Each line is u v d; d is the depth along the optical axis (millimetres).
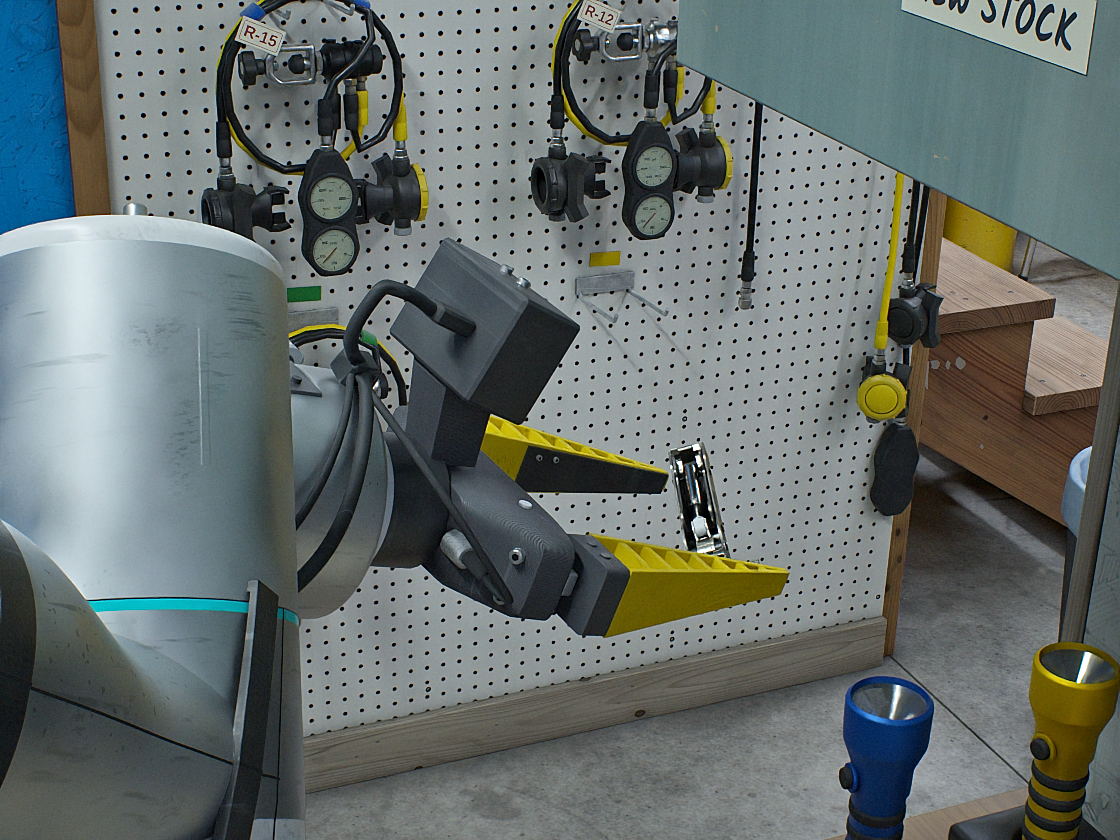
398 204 2224
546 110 2358
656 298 2539
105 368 500
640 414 2606
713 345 2609
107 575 484
